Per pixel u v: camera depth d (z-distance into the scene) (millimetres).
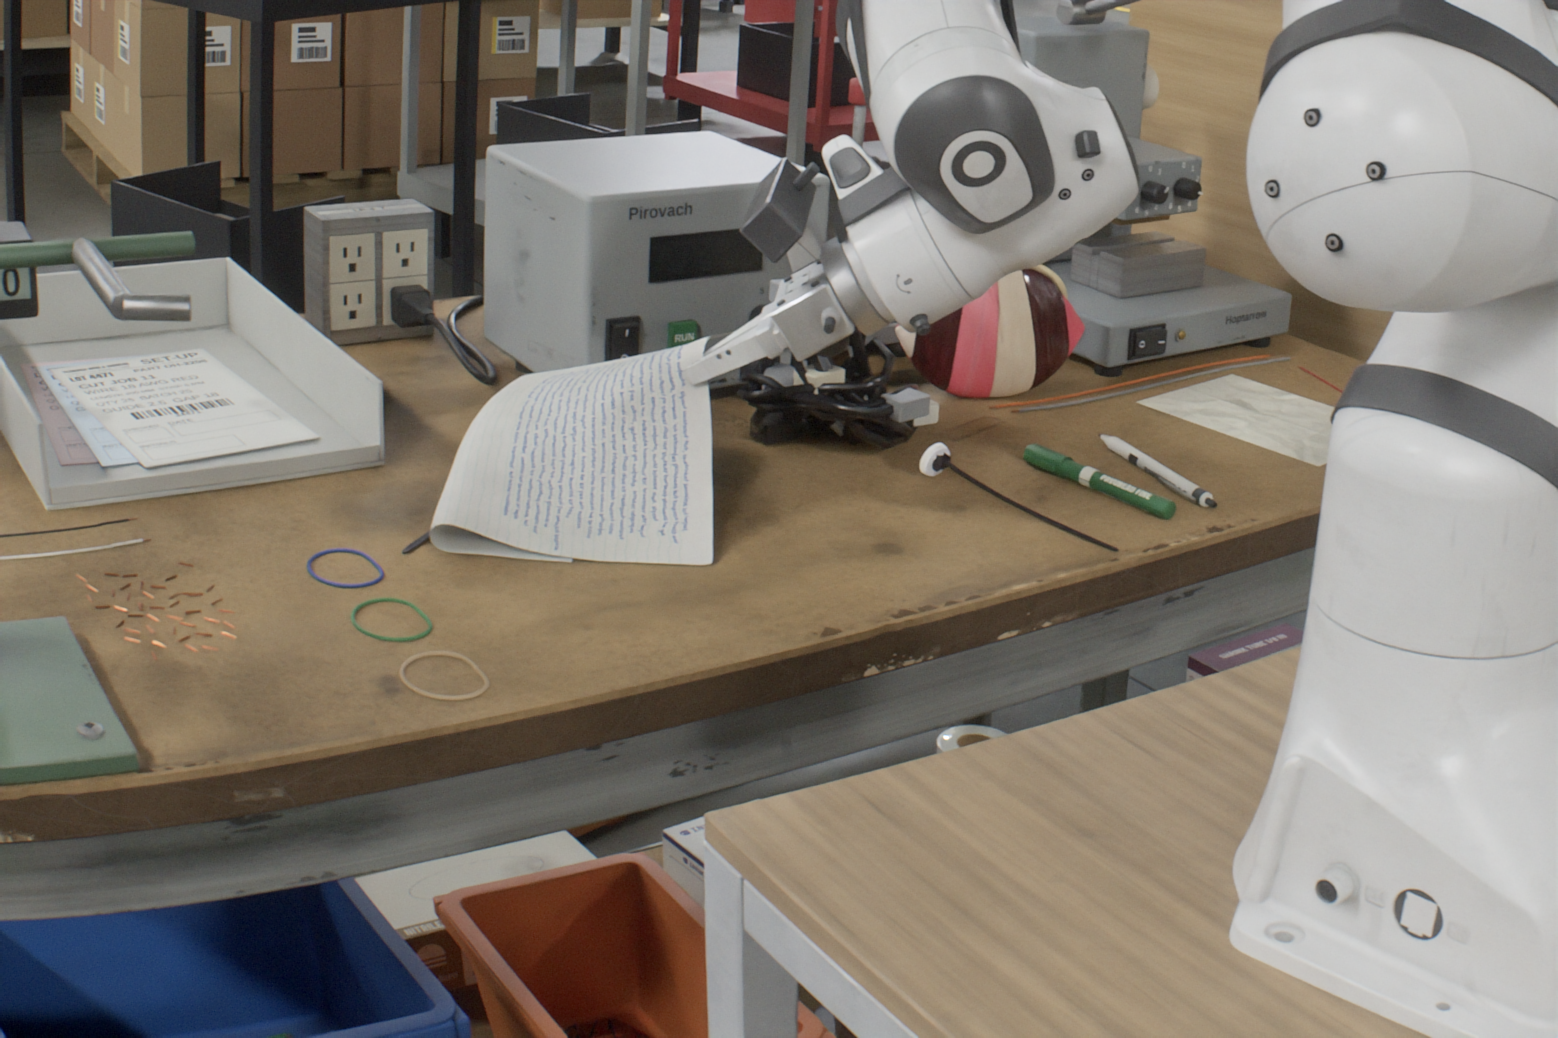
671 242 1368
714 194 1389
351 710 886
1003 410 1479
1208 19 1943
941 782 856
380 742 865
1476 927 690
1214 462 1405
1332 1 689
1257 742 924
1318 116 649
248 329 1401
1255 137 680
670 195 1364
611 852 2115
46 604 918
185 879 825
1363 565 734
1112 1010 686
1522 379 739
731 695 1011
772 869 763
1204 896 777
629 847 2133
